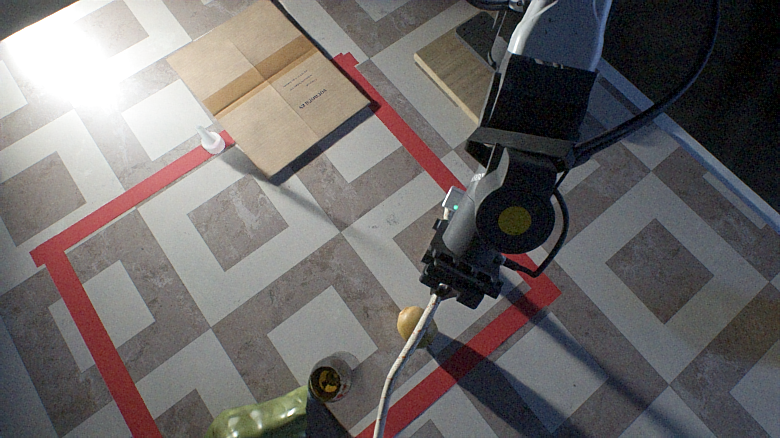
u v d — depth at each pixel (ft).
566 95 0.962
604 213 1.892
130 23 2.218
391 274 1.800
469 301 1.189
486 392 1.653
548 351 1.703
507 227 0.923
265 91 2.071
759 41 5.207
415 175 1.947
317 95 2.065
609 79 2.131
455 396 1.648
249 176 1.942
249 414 1.534
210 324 1.731
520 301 1.765
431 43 2.119
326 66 2.120
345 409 1.631
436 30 2.212
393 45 2.181
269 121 2.018
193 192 1.916
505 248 0.947
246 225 1.867
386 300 1.765
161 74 2.118
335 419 1.620
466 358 1.692
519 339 1.717
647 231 1.866
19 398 1.638
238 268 1.805
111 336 1.714
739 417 1.628
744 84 5.006
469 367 1.681
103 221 1.868
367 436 1.601
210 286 1.780
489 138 1.016
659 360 1.693
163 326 1.727
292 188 1.924
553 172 0.869
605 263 1.819
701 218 1.886
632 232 1.864
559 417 1.625
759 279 1.800
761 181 4.607
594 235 1.859
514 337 1.719
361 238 1.850
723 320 1.745
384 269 1.806
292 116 2.027
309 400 1.641
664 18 5.315
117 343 1.705
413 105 2.066
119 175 1.941
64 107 2.054
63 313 1.742
